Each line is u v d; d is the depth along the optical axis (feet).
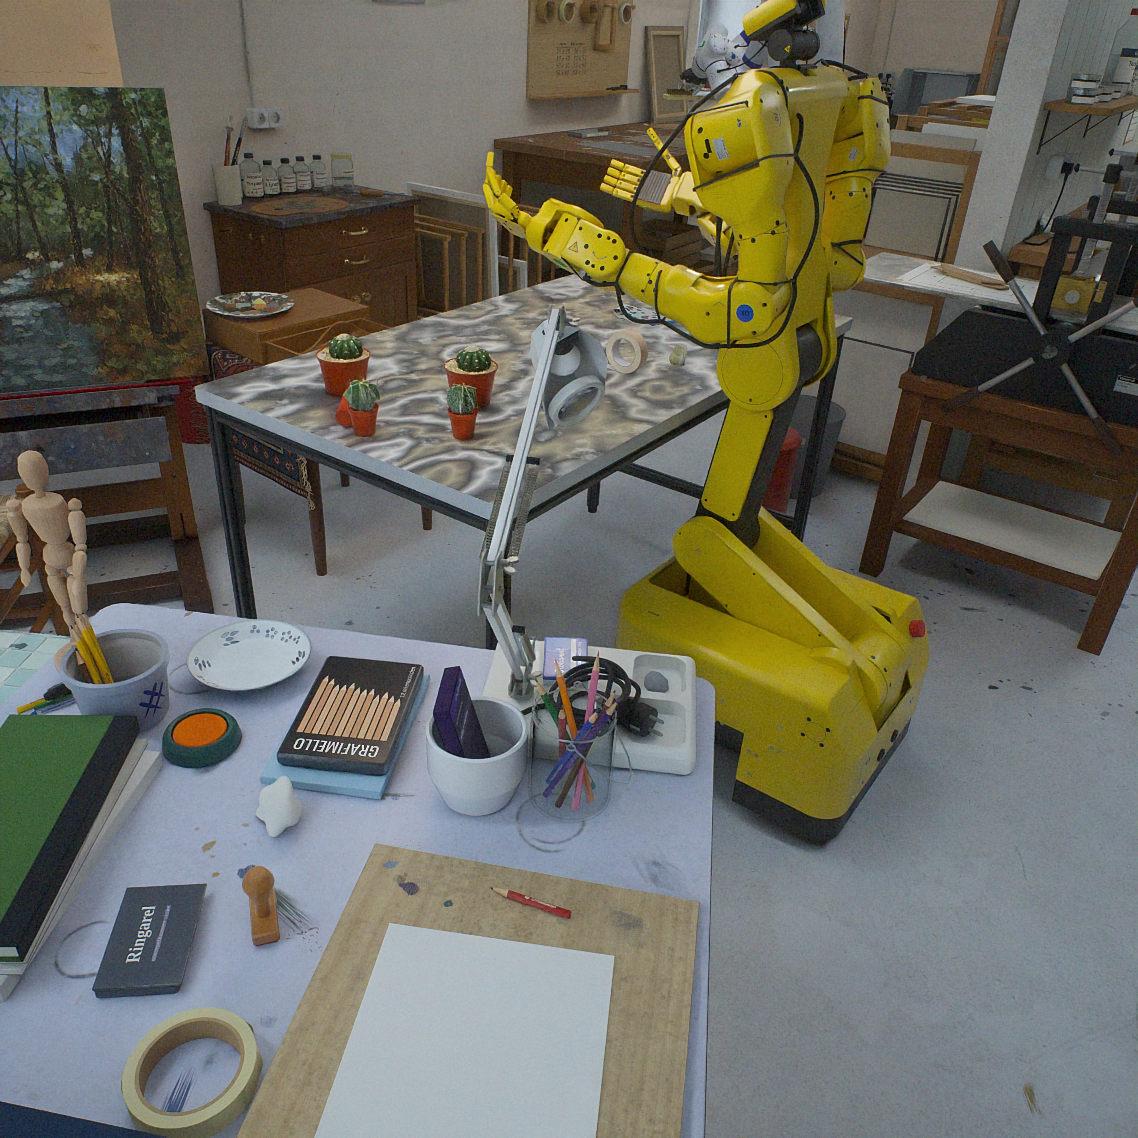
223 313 8.693
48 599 7.694
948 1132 4.936
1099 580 8.722
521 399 6.191
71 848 2.964
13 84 7.723
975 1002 5.597
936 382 8.598
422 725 3.780
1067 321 8.005
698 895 3.125
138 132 8.130
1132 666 8.609
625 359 6.973
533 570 9.549
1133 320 7.984
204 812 3.333
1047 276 7.796
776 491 10.117
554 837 3.311
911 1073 5.203
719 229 5.553
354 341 6.012
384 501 10.671
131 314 8.451
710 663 6.344
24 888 2.801
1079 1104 5.096
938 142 11.115
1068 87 9.035
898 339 11.162
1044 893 6.321
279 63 11.819
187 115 11.090
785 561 6.908
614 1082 2.532
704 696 4.023
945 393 8.567
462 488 5.050
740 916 6.048
